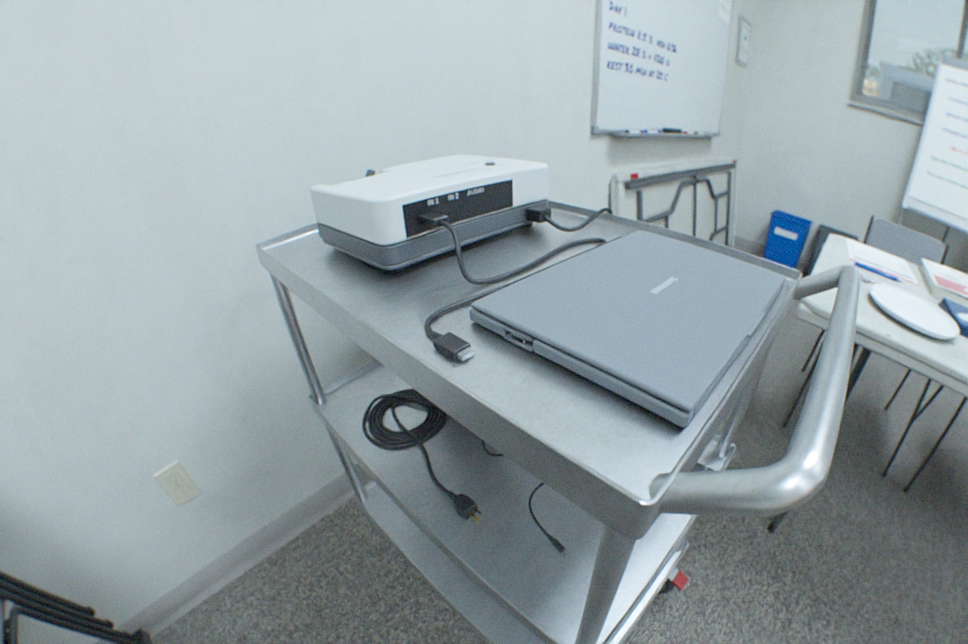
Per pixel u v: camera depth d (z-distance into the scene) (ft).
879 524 3.520
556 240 1.867
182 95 1.528
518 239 1.873
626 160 5.347
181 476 2.388
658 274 1.389
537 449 0.806
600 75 4.111
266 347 2.685
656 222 6.395
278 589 3.009
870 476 4.065
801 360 6.037
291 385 2.976
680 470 0.738
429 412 2.480
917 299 2.332
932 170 5.389
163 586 2.436
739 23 6.342
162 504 2.313
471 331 1.198
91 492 1.815
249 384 2.671
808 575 3.177
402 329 1.208
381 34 2.260
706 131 6.941
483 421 0.905
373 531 3.606
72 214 1.303
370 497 3.236
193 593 2.693
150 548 2.286
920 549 3.192
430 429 2.362
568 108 4.048
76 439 1.669
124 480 2.019
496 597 1.601
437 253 1.599
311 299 1.448
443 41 2.638
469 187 1.572
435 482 2.036
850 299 1.039
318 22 1.902
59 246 1.300
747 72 7.601
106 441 1.855
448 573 2.737
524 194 1.830
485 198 1.660
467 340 1.159
